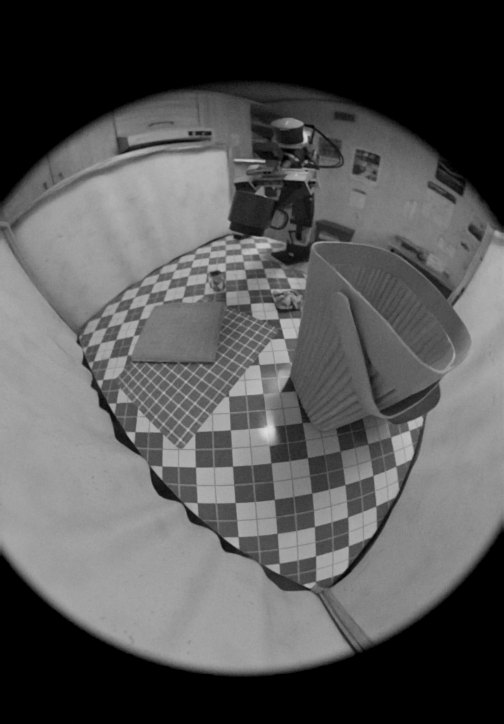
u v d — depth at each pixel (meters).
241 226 0.253
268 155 0.149
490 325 0.143
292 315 0.524
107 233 0.422
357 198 0.954
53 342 0.296
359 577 0.163
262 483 0.322
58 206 0.181
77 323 0.560
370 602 0.081
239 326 0.505
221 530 0.277
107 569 0.066
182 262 0.731
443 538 0.079
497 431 0.081
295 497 0.304
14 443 0.069
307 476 0.323
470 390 0.200
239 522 0.285
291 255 0.669
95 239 0.404
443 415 0.274
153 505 0.241
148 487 0.300
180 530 0.231
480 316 0.192
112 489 0.197
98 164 0.153
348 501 0.287
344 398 0.205
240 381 0.428
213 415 0.392
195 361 0.444
